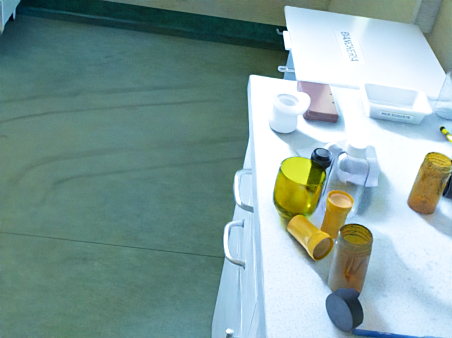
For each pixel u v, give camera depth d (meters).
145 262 2.232
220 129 2.962
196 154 2.779
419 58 1.771
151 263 2.232
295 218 1.040
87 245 2.255
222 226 2.437
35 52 3.273
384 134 1.351
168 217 2.433
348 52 1.734
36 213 2.345
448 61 1.927
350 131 1.340
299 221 1.033
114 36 3.540
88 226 2.331
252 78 1.460
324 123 1.351
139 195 2.509
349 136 1.324
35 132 2.735
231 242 1.670
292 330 0.899
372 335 0.904
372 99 1.456
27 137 2.699
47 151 2.644
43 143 2.682
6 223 2.283
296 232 1.028
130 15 3.684
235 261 1.360
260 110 1.354
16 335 1.920
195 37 3.675
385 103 1.454
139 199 2.490
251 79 1.455
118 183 2.548
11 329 1.934
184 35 3.675
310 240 1.004
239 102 3.178
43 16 3.604
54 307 2.022
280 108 1.250
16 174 2.501
